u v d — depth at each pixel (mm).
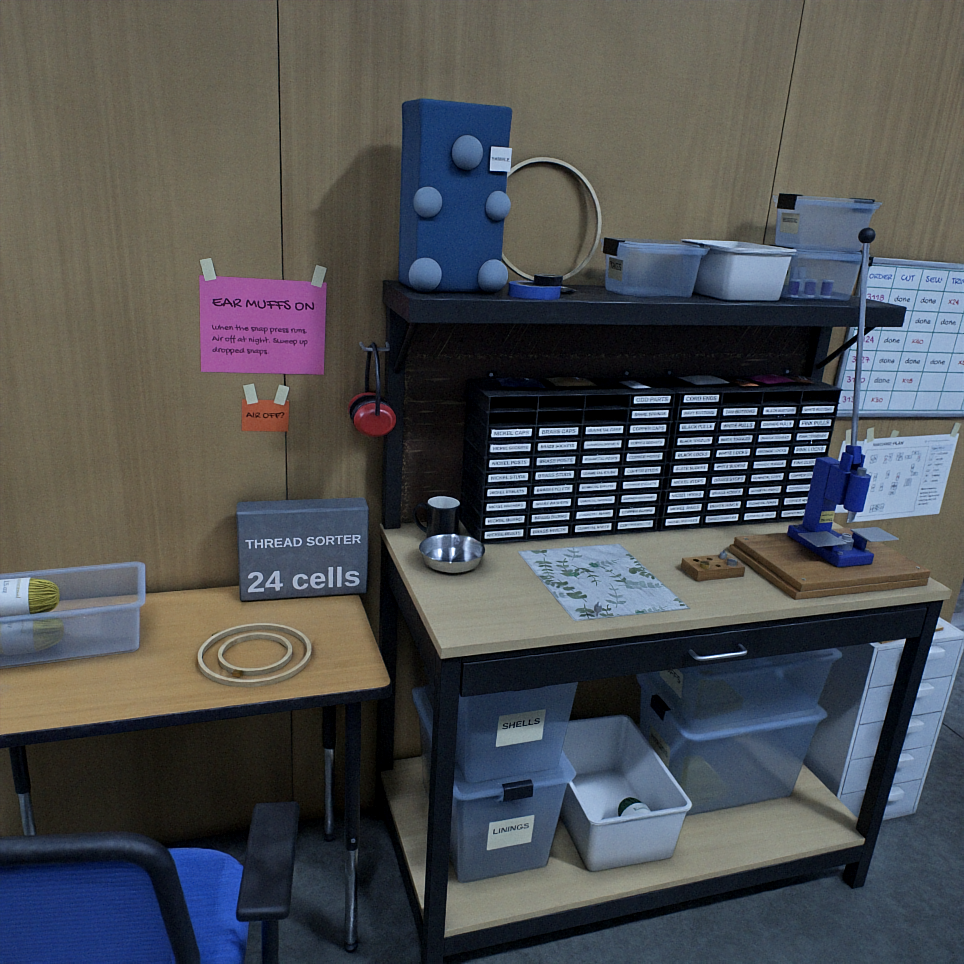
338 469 2041
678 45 1938
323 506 1959
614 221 2038
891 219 2276
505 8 1799
